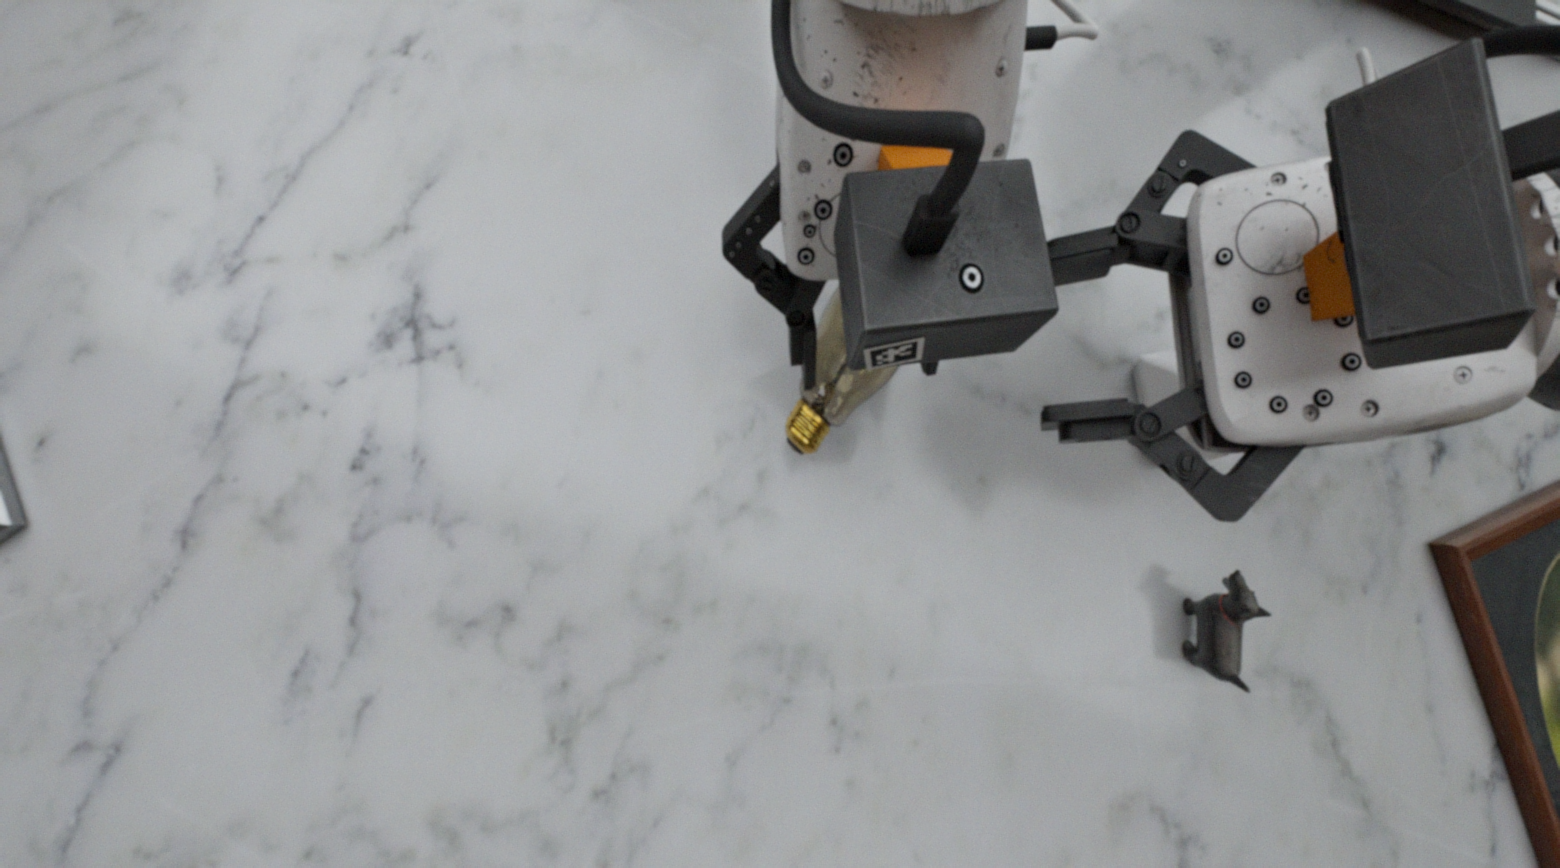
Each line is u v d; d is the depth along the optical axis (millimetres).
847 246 164
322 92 380
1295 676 364
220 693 326
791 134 192
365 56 386
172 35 380
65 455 339
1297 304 202
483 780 328
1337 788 356
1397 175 144
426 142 380
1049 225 398
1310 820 352
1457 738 365
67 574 330
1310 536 378
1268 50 430
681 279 377
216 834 316
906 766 343
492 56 391
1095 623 362
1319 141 422
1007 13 171
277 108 377
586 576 347
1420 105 141
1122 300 394
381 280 365
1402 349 151
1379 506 384
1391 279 144
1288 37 433
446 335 362
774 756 339
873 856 335
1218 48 427
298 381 353
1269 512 379
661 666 343
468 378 360
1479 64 133
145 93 373
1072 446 377
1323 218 202
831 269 233
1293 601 371
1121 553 369
